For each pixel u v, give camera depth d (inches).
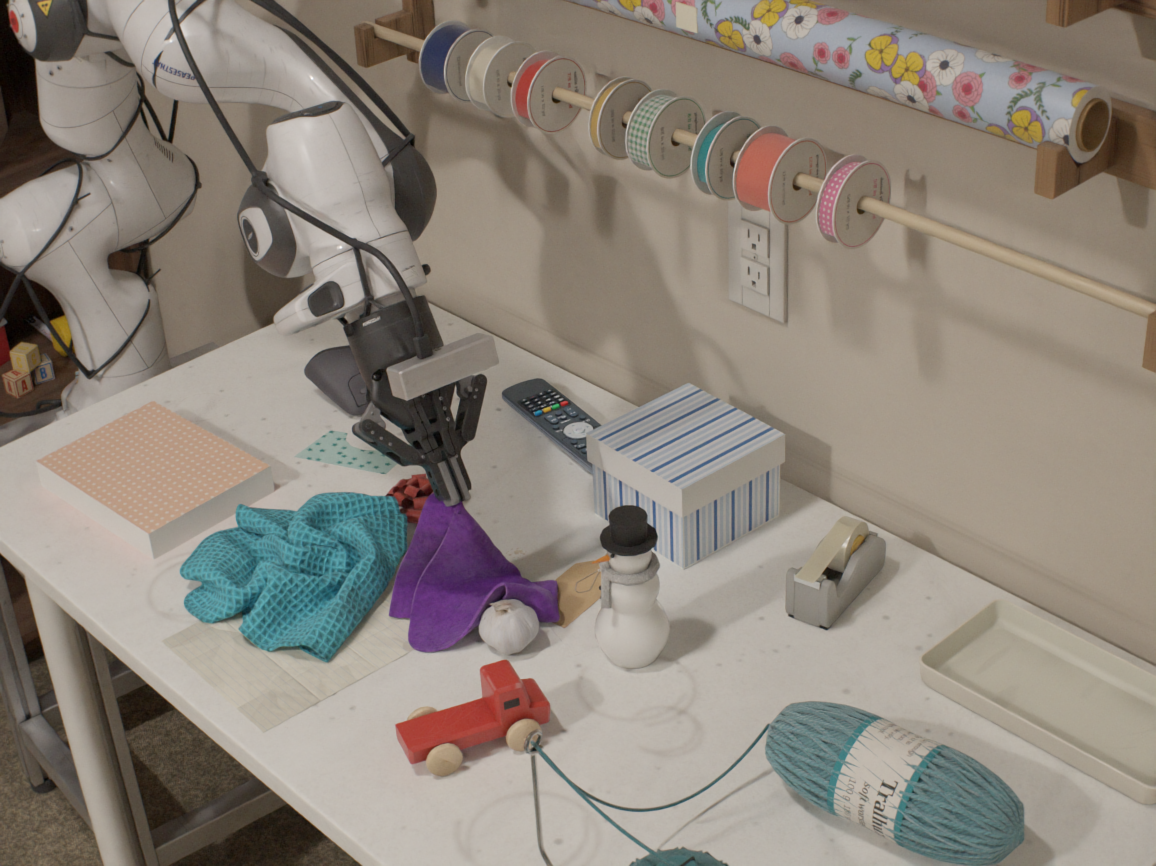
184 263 102.27
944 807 50.71
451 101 77.39
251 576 65.42
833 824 54.09
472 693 60.10
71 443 72.35
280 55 65.88
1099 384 57.49
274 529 66.80
